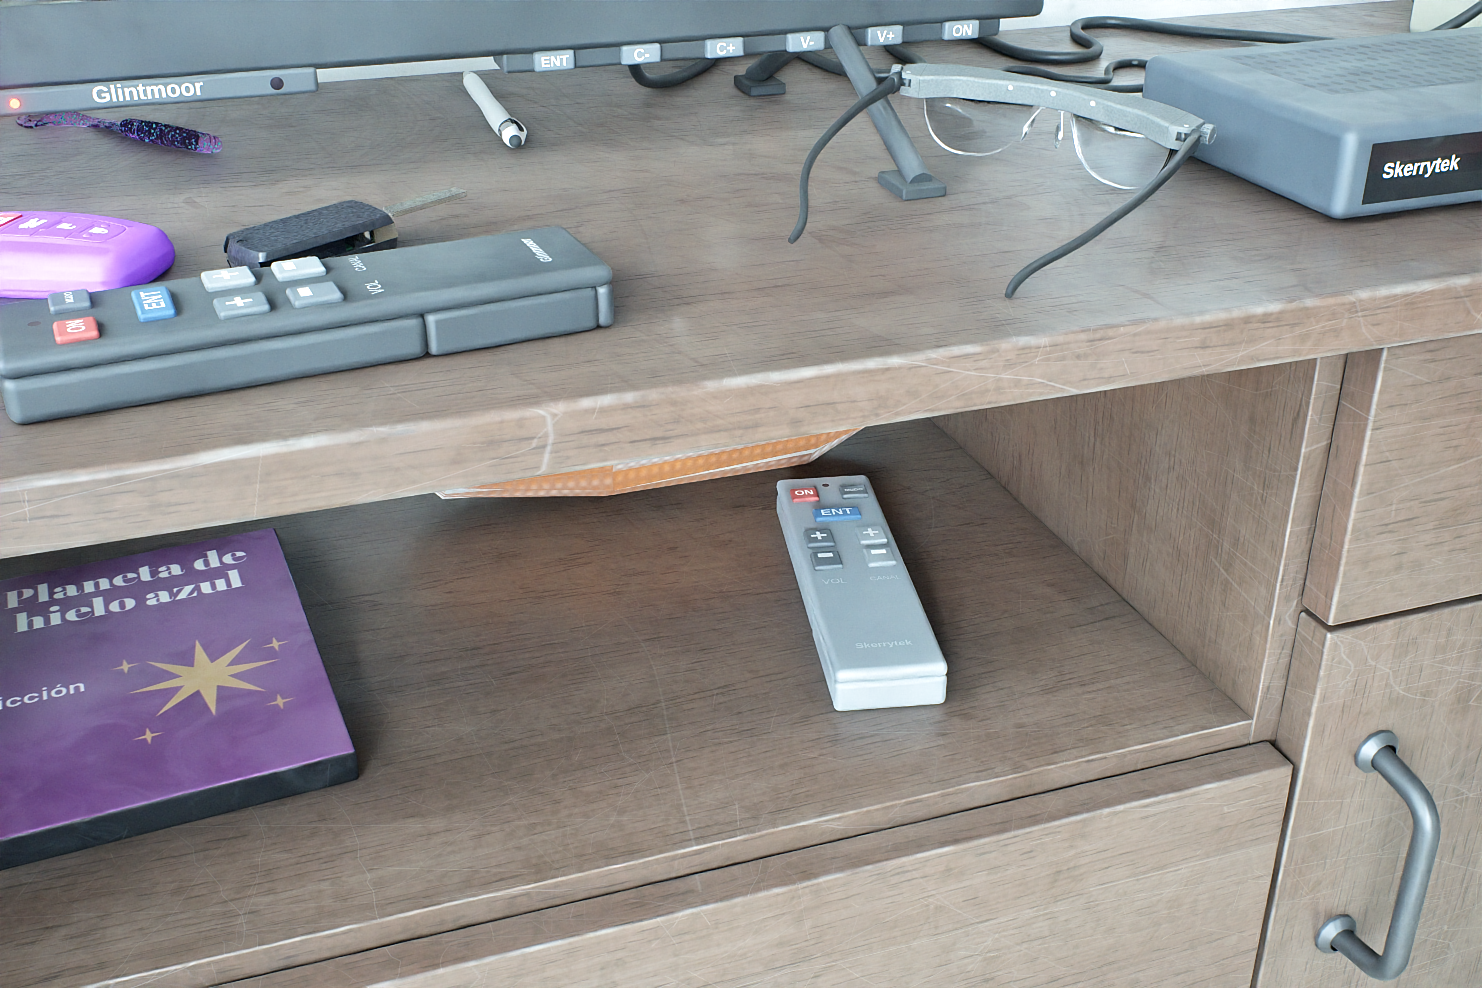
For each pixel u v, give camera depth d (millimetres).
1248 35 833
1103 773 605
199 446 401
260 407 422
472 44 595
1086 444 713
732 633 678
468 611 694
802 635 676
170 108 717
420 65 829
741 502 785
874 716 623
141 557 710
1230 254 530
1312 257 527
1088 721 620
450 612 694
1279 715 624
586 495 786
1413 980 702
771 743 608
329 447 407
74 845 551
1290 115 567
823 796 579
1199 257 528
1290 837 629
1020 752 602
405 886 536
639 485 776
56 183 611
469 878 540
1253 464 595
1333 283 505
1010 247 538
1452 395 551
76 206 584
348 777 585
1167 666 654
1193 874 620
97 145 661
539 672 652
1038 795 595
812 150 557
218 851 553
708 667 654
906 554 738
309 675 626
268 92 579
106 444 402
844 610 656
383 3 578
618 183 608
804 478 809
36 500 388
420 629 681
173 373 421
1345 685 600
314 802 577
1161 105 584
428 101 727
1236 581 617
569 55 608
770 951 561
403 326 443
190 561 707
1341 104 568
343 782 586
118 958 507
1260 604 604
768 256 530
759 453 793
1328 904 657
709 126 685
